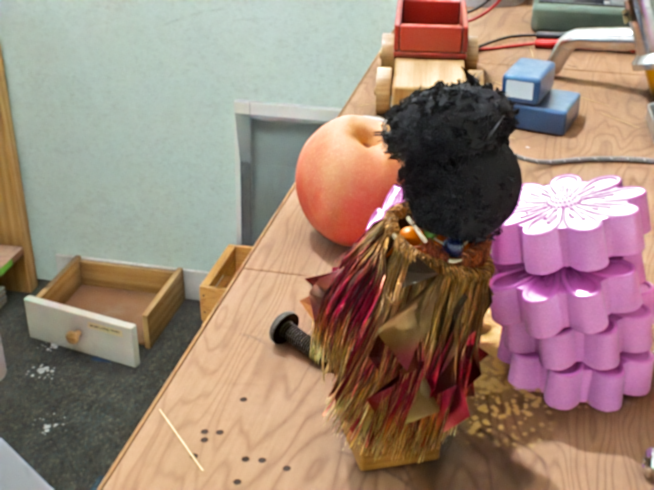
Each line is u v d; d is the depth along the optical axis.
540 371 0.502
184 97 2.077
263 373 0.519
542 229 0.466
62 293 2.243
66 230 2.301
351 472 0.452
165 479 0.447
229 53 2.009
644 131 0.825
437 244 0.419
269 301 0.582
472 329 0.428
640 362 0.496
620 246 0.467
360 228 0.613
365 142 0.626
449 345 0.424
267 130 2.071
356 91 0.907
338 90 1.996
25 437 1.864
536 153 0.782
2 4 2.068
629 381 0.502
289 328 0.533
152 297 2.288
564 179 0.520
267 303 0.580
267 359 0.530
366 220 0.608
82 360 2.087
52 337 2.131
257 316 0.568
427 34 0.865
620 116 0.856
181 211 2.209
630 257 0.483
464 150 0.386
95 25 2.045
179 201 2.198
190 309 2.268
